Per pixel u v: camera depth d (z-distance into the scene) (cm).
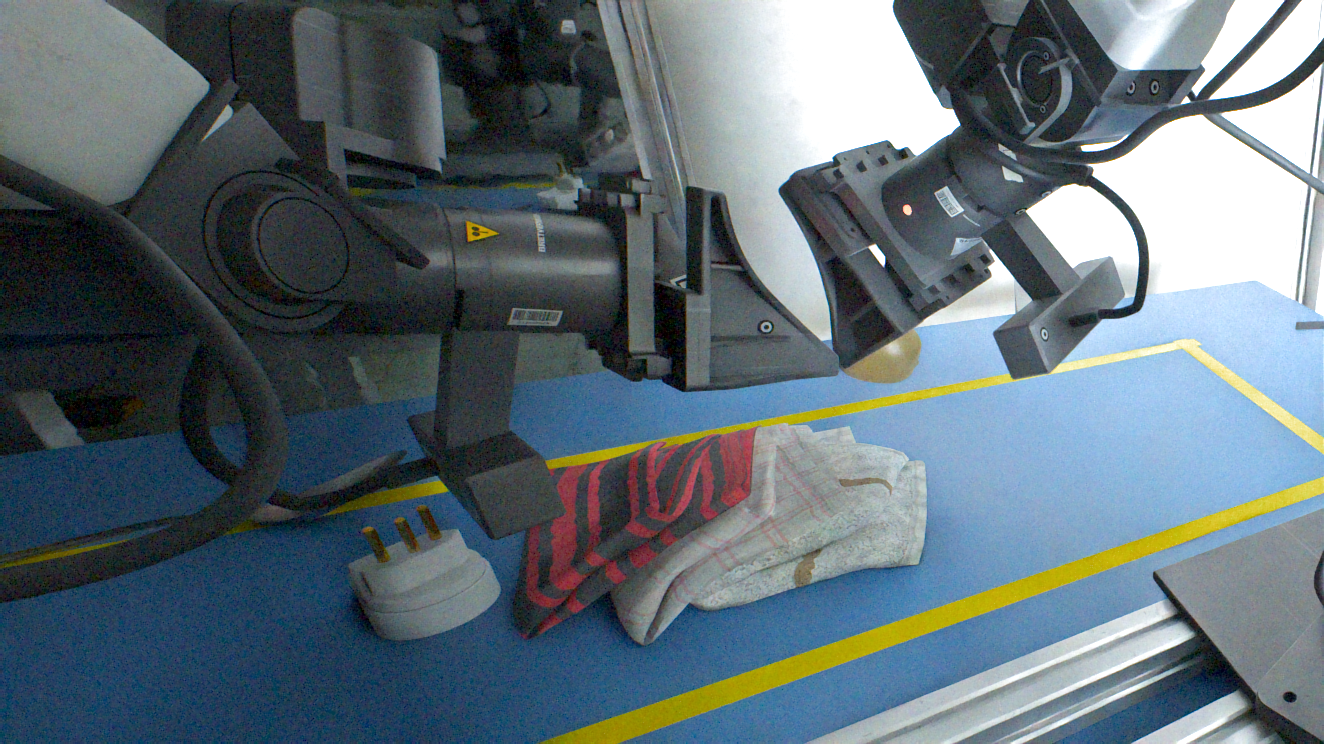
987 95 36.9
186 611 36.4
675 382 37.9
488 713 33.1
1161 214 104.8
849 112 78.6
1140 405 63.7
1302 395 68.2
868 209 41.9
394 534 42.3
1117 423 60.7
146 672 33.3
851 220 42.8
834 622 39.5
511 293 33.5
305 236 25.4
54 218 20.1
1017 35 35.6
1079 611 41.7
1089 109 34.7
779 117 75.4
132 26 21.8
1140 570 45.2
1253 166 110.4
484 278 32.7
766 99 74.2
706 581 37.7
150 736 30.8
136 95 21.5
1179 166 103.4
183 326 24.0
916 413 59.2
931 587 42.4
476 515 32.0
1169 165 102.5
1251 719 33.3
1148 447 57.8
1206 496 52.7
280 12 27.4
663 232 42.7
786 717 34.2
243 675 33.6
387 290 28.4
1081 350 72.6
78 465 45.1
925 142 83.9
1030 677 34.1
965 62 38.1
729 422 55.7
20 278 21.7
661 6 67.2
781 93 74.7
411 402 54.3
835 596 41.1
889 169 44.6
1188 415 62.9
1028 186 41.2
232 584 38.1
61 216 21.6
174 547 15.3
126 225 20.3
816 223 41.6
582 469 47.3
